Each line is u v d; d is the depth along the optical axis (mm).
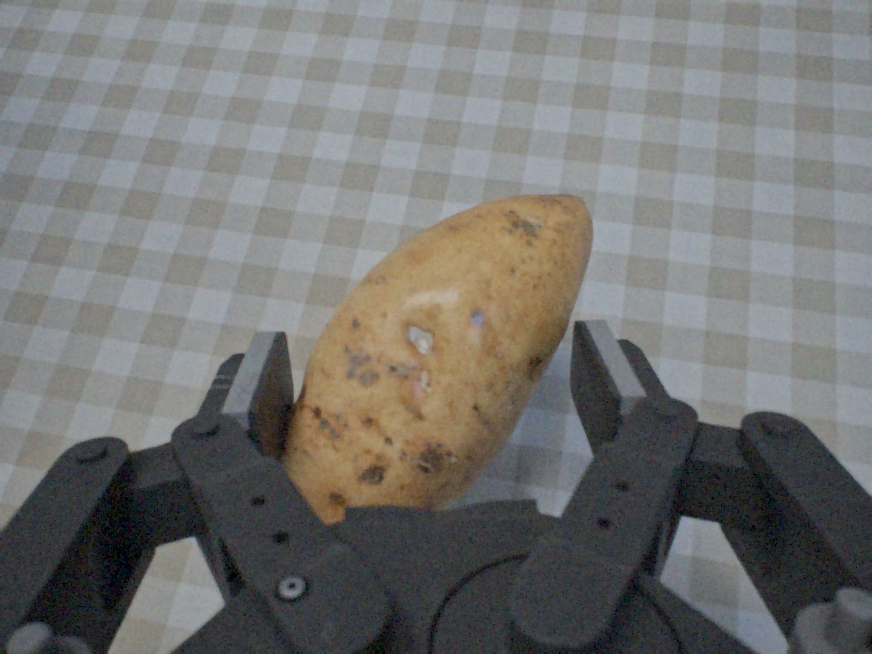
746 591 205
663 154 263
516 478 222
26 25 315
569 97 277
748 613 202
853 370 227
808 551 107
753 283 241
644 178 260
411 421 151
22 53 309
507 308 152
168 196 274
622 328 238
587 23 290
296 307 251
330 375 155
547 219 167
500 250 156
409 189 266
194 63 299
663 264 246
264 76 293
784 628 115
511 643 84
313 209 266
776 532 130
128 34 308
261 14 306
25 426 242
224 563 112
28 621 94
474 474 165
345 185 269
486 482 222
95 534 112
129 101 294
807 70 272
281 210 267
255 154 278
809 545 107
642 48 283
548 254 161
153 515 126
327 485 154
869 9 281
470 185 265
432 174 268
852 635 92
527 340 156
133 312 256
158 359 248
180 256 263
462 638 89
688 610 93
